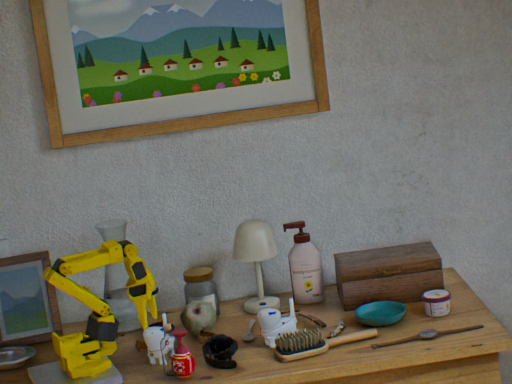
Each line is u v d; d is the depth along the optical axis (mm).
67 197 3043
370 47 3028
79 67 2967
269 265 3118
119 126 3004
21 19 2947
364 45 3026
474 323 2763
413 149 3088
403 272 2920
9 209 3037
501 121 3092
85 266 2669
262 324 2766
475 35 3043
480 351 2654
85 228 3062
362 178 3092
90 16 2945
